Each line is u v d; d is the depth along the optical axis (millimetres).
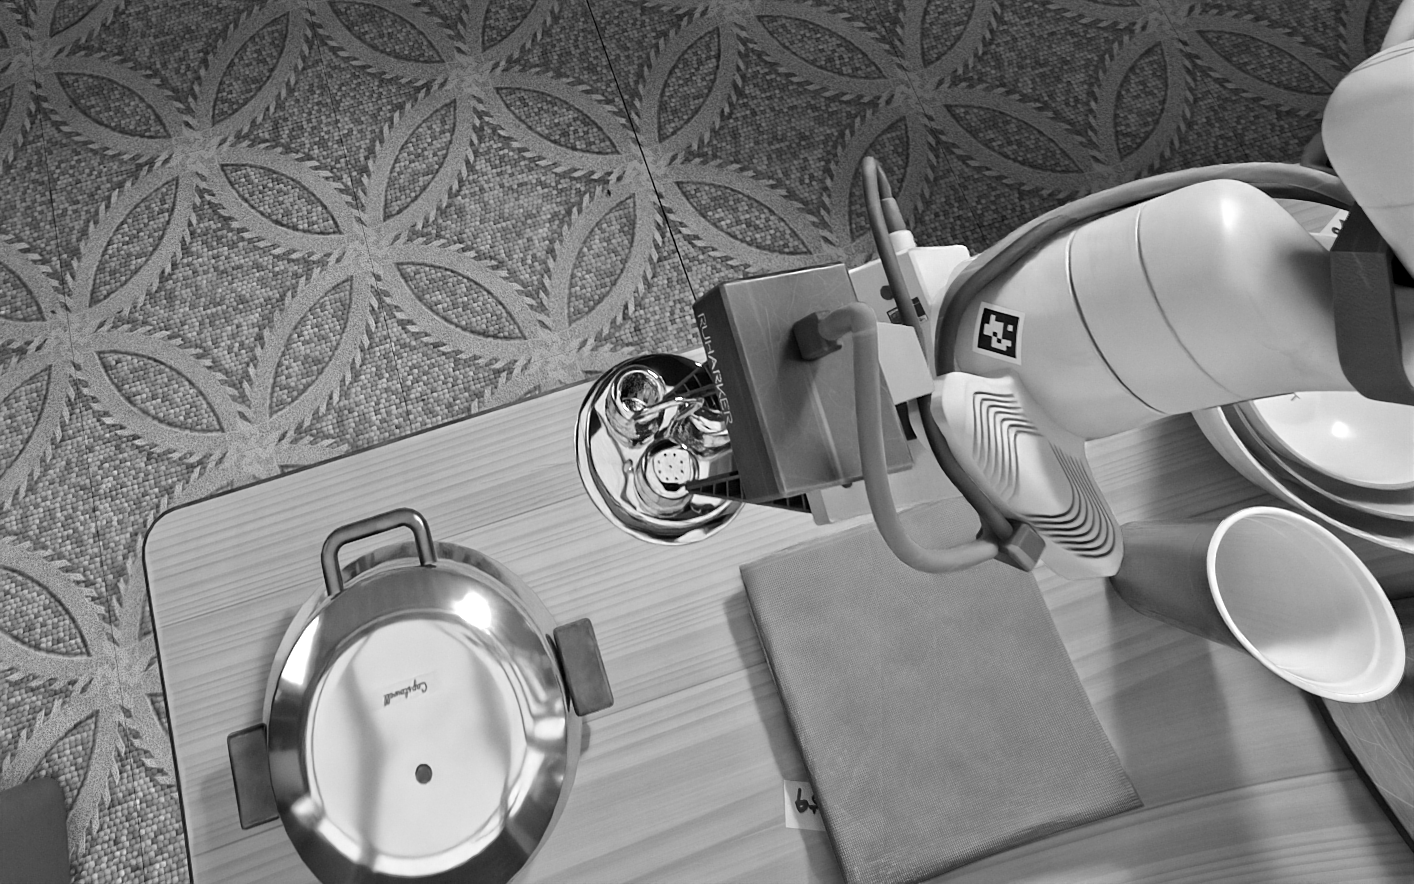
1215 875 799
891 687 815
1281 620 780
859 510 466
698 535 612
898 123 1777
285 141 1776
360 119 1789
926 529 856
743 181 1742
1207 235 359
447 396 1621
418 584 795
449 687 758
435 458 904
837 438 345
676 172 1749
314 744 747
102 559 1542
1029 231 413
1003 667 819
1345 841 810
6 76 1826
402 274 1691
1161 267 366
